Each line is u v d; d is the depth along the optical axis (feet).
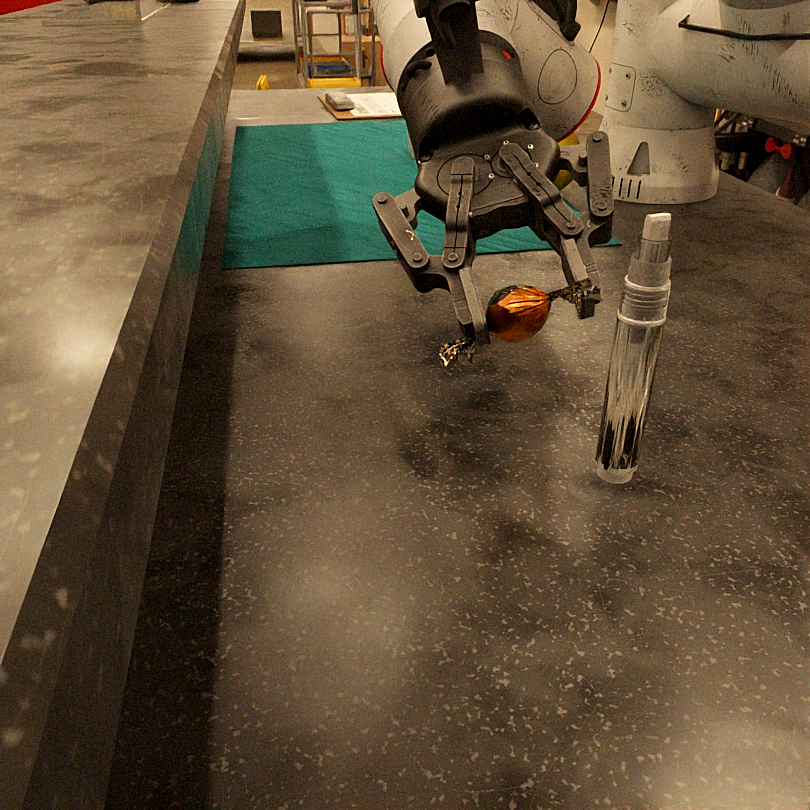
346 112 4.080
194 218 0.762
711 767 0.808
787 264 2.113
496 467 1.280
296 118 3.995
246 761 0.815
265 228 2.385
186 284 0.655
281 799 0.778
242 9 3.580
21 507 0.301
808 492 1.220
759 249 2.220
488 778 0.798
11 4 13.621
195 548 1.107
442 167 1.407
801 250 2.212
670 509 1.183
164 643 0.955
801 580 1.049
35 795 0.219
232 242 2.270
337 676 0.911
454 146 1.418
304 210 2.552
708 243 2.266
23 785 0.213
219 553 1.098
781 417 1.417
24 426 0.352
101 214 0.639
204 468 1.279
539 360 1.617
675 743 0.833
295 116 4.044
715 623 0.982
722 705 0.875
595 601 1.015
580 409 1.443
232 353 1.647
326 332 1.738
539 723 0.855
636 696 0.886
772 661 0.929
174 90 1.218
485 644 0.952
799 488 1.229
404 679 0.907
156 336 0.485
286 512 1.178
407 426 1.392
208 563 1.080
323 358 1.626
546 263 2.122
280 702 0.879
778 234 2.338
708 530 1.140
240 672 0.916
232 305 1.872
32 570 0.270
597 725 0.852
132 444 0.387
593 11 15.612
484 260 2.144
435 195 1.385
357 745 0.831
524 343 1.687
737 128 9.491
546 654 0.939
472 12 1.330
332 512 1.178
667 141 2.554
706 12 2.261
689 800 0.777
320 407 1.450
